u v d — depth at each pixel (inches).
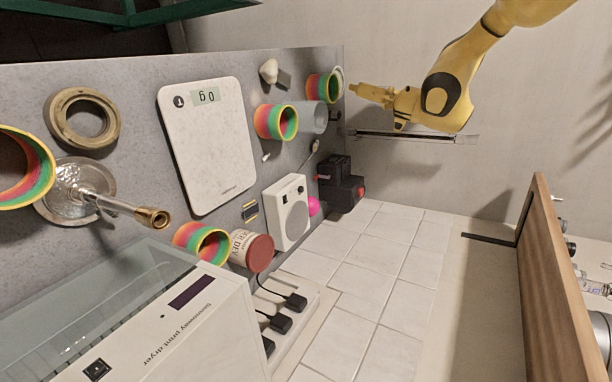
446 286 27.19
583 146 28.47
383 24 32.56
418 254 31.29
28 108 11.80
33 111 11.95
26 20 34.41
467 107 26.25
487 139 32.44
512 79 28.94
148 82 15.76
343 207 35.58
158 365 9.90
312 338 23.37
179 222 19.17
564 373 14.08
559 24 25.56
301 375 20.54
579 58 25.87
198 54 18.10
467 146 33.81
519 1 17.31
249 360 14.82
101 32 41.11
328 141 36.19
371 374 20.22
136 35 45.15
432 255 30.96
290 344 22.45
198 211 19.50
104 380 9.52
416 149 37.02
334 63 33.80
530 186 30.52
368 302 25.94
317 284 28.75
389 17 31.96
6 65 11.05
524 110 29.57
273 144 26.49
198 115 18.11
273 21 39.10
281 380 20.55
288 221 27.29
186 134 17.62
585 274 20.77
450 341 22.20
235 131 21.11
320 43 37.18
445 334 22.76
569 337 14.36
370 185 42.94
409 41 32.01
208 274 13.84
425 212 38.90
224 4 30.49
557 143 29.40
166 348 10.41
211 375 12.43
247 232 23.55
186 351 10.91
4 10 29.92
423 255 31.08
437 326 23.45
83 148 13.08
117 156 15.08
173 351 10.36
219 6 30.90
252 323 14.44
